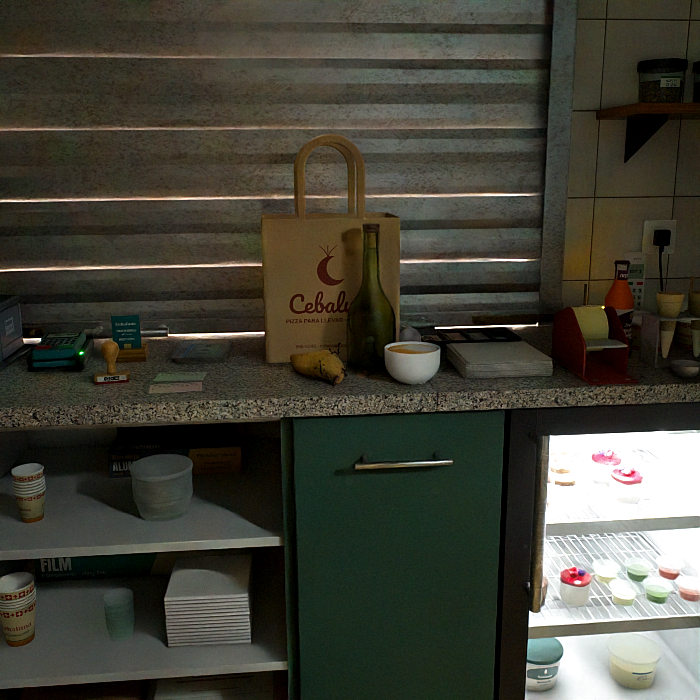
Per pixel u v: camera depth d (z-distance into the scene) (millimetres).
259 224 1741
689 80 1825
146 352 1544
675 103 1613
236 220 1733
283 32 1677
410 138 1738
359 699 1457
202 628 1502
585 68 1795
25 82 1642
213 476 1674
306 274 1483
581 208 1872
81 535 1410
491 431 1356
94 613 1622
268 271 1473
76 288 1725
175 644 1504
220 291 1759
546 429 1376
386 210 1761
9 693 1689
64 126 1673
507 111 1753
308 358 1390
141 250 1728
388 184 1756
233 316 1774
